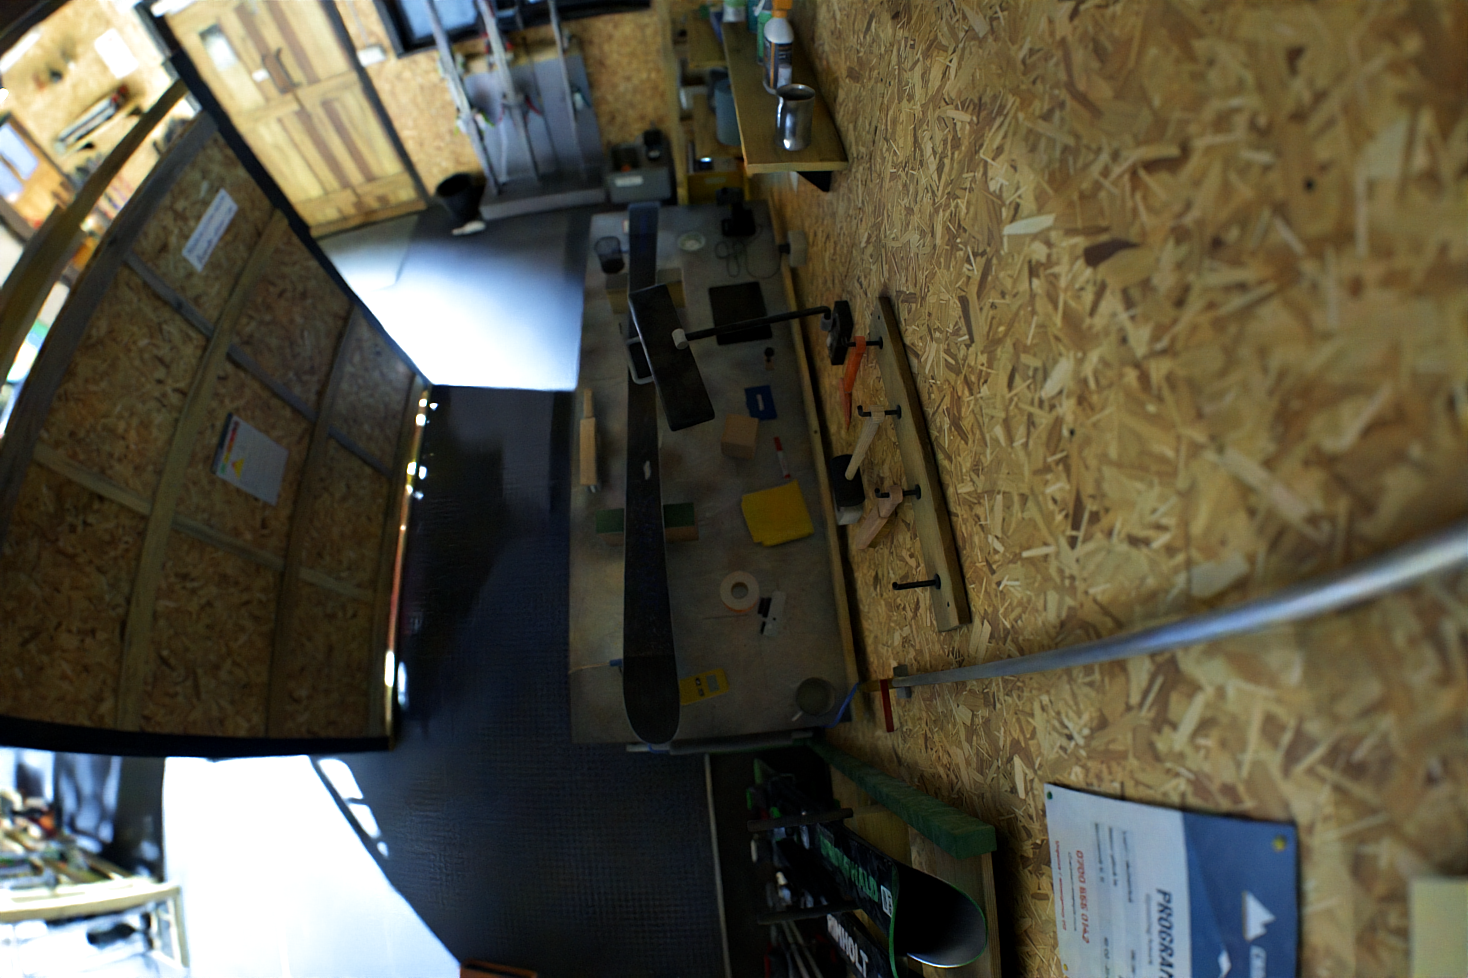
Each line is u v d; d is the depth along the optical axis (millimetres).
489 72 2439
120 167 776
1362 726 146
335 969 1445
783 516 1393
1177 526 289
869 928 681
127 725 760
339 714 1621
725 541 1377
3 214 1821
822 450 1416
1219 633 227
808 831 926
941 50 501
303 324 1636
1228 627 220
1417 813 105
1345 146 135
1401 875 102
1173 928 237
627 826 1826
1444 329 110
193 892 1479
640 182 3085
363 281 3005
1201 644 265
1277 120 167
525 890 1698
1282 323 196
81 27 1215
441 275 2997
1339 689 163
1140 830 295
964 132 498
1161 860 267
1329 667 171
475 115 2607
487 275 2986
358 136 2758
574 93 2611
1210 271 238
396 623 2115
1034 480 467
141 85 1741
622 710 1202
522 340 2762
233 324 1272
